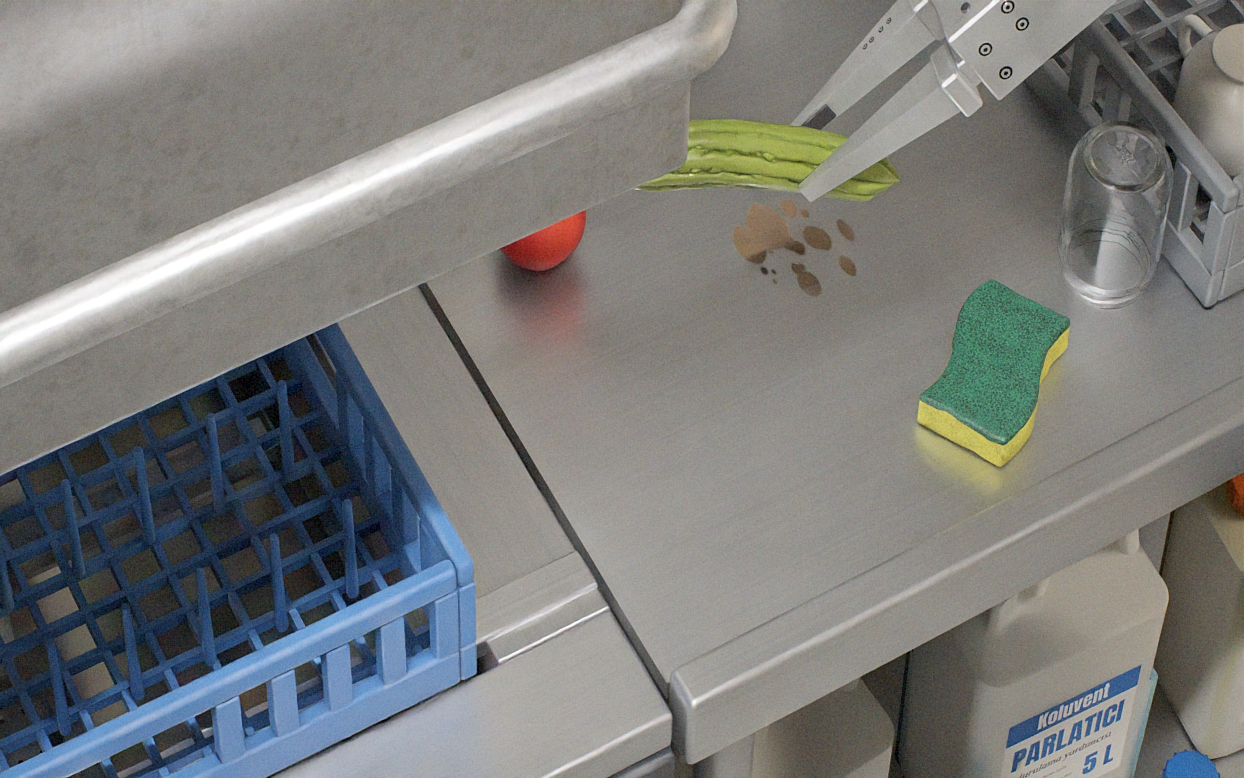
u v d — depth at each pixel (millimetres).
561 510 2067
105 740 1833
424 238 1585
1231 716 2742
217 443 2000
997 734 2586
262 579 2012
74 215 1446
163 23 1402
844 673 2031
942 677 2616
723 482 2080
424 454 2094
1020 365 2108
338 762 1952
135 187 1456
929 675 2642
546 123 1455
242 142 1475
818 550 2050
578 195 1626
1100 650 2577
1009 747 2606
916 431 2109
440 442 2100
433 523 1930
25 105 1388
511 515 2066
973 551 2034
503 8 1511
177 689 1854
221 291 1531
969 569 2033
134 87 1417
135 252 1483
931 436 2106
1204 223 2223
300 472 2064
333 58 1472
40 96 1390
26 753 2063
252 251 1405
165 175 1462
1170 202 2170
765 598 2027
